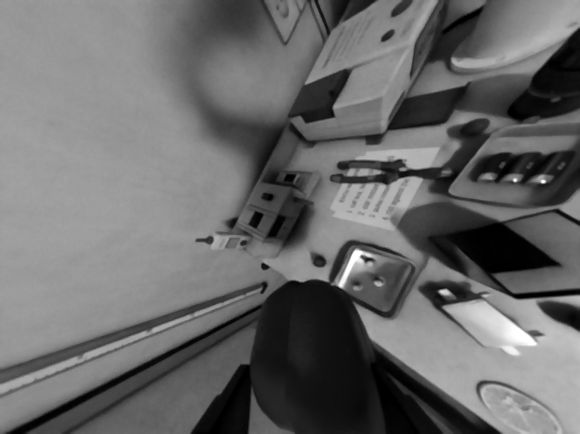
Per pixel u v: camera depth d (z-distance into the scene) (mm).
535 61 190
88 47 165
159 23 191
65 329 260
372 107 225
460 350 169
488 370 156
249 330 627
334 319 74
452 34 254
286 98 366
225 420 51
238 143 331
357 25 253
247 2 240
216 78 255
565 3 157
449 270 190
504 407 145
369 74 223
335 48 272
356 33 250
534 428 134
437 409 605
